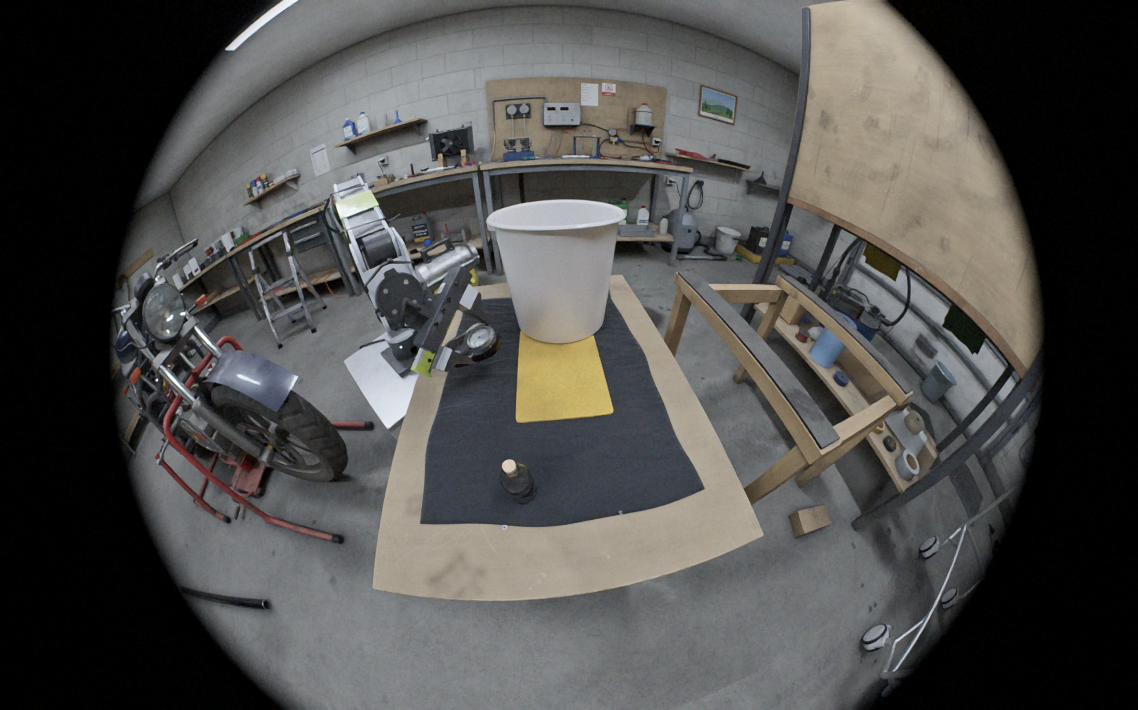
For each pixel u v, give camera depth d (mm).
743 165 2031
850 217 615
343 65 943
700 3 806
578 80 1575
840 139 522
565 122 1770
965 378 698
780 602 480
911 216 370
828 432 345
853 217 602
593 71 1539
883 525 542
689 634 470
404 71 1215
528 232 408
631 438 415
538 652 450
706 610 521
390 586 217
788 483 809
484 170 1547
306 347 1426
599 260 475
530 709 300
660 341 603
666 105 1787
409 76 1263
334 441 621
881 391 782
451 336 614
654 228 2376
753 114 1805
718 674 347
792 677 252
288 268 2015
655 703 307
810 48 391
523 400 468
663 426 429
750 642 404
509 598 234
